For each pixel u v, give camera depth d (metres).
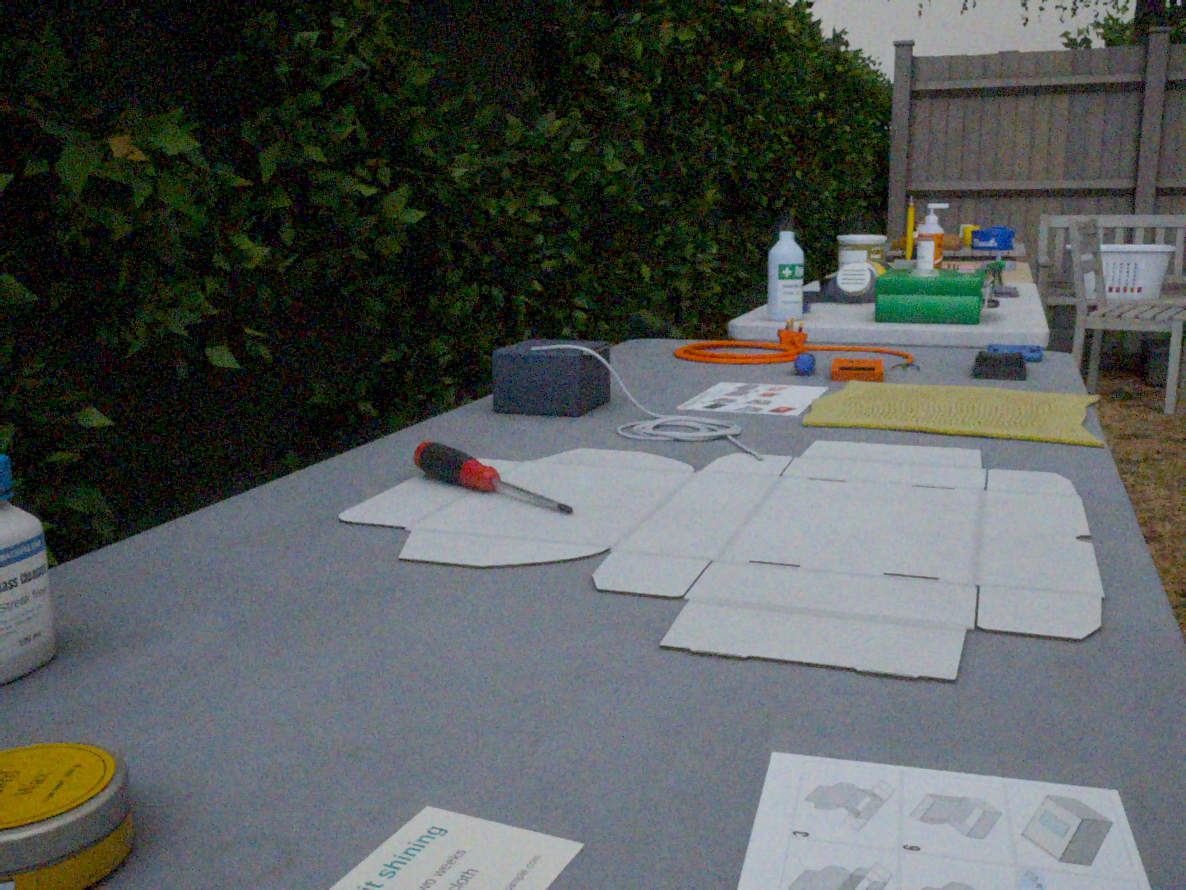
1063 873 0.447
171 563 0.836
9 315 1.136
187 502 1.403
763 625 0.697
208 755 0.548
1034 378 1.621
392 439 1.254
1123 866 0.451
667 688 0.617
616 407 1.430
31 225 1.156
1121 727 0.569
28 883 0.424
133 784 0.522
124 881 0.448
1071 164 7.064
